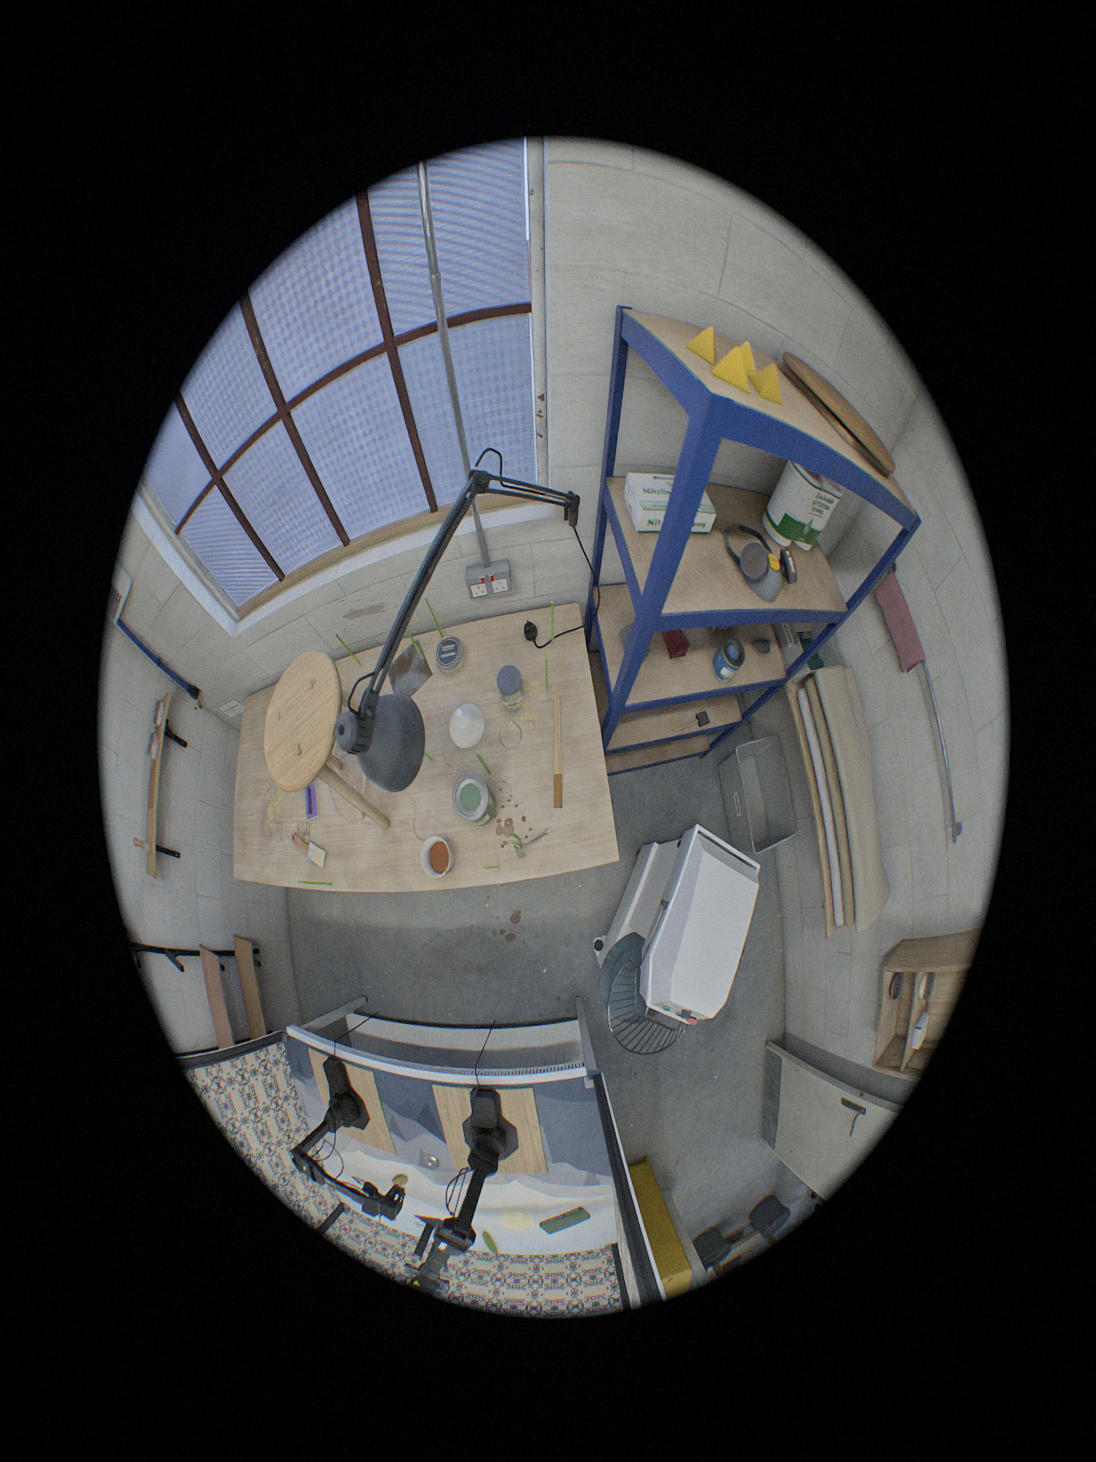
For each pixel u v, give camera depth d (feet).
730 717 4.685
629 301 1.229
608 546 3.272
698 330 1.229
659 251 0.863
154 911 1.261
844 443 0.964
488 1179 2.069
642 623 2.113
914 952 1.461
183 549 1.401
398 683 3.618
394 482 2.429
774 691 3.699
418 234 0.700
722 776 6.001
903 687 2.262
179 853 2.244
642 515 2.139
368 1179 1.765
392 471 2.327
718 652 3.278
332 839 3.095
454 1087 2.493
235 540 1.949
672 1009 2.702
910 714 2.158
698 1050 4.587
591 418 2.045
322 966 4.948
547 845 3.135
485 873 3.055
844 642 3.393
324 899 5.390
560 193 0.545
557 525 2.952
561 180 0.455
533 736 3.439
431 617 3.701
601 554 3.326
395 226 0.566
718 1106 4.075
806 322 0.899
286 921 5.088
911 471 1.242
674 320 1.256
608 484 2.464
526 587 3.628
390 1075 2.480
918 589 1.719
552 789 3.287
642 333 1.130
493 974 5.169
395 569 2.939
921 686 1.911
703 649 3.512
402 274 0.932
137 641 1.256
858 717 3.012
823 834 3.236
